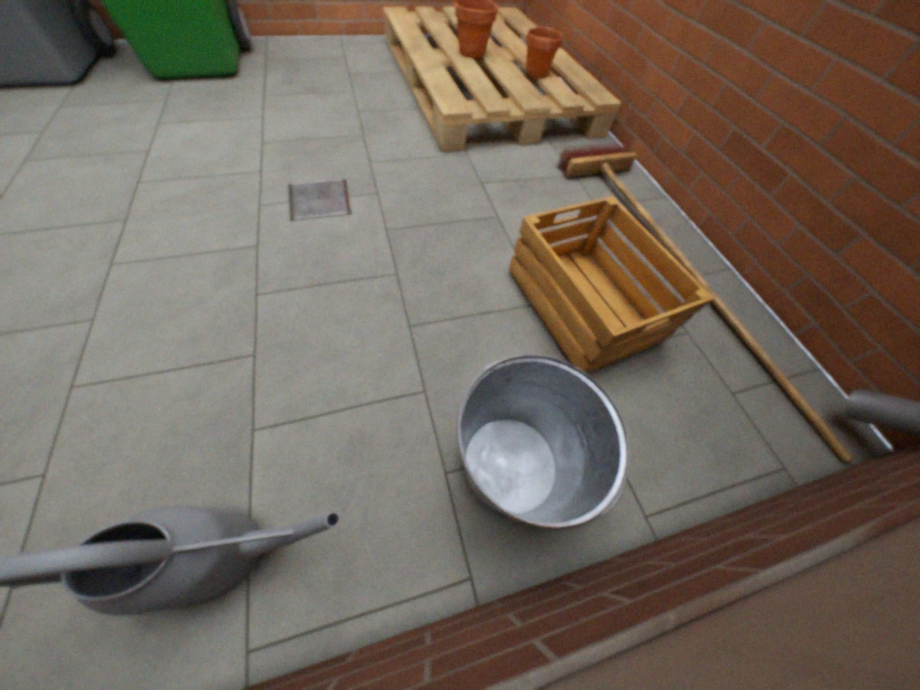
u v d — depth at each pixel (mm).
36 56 1313
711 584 362
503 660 338
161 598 462
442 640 470
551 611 447
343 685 408
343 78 1641
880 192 776
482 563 650
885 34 718
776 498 720
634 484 749
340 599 604
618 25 1396
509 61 1548
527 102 1347
